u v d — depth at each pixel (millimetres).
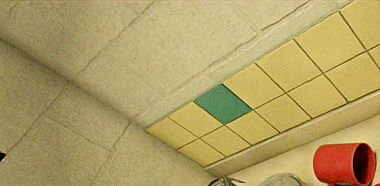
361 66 617
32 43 640
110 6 566
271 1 538
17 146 595
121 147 754
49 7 576
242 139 815
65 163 648
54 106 671
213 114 751
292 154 809
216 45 613
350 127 736
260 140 813
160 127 802
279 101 704
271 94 690
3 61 627
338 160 584
